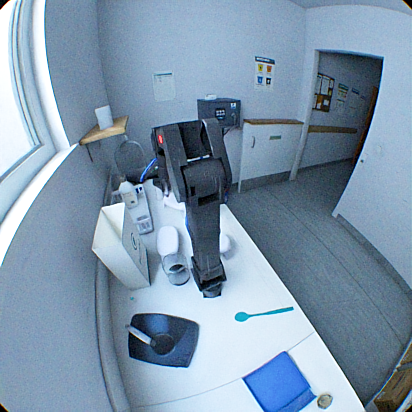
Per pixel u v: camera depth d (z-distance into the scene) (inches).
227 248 20.69
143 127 58.41
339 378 8.37
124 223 15.21
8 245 5.20
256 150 78.16
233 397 9.34
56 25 8.27
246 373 11.18
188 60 47.73
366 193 54.85
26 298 5.80
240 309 16.61
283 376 10.16
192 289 18.76
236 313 16.21
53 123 14.45
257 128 70.44
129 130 56.90
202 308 16.92
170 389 10.02
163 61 45.18
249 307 16.71
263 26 43.90
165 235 22.02
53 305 8.08
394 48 17.27
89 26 21.00
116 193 30.01
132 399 8.65
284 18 41.77
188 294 18.27
